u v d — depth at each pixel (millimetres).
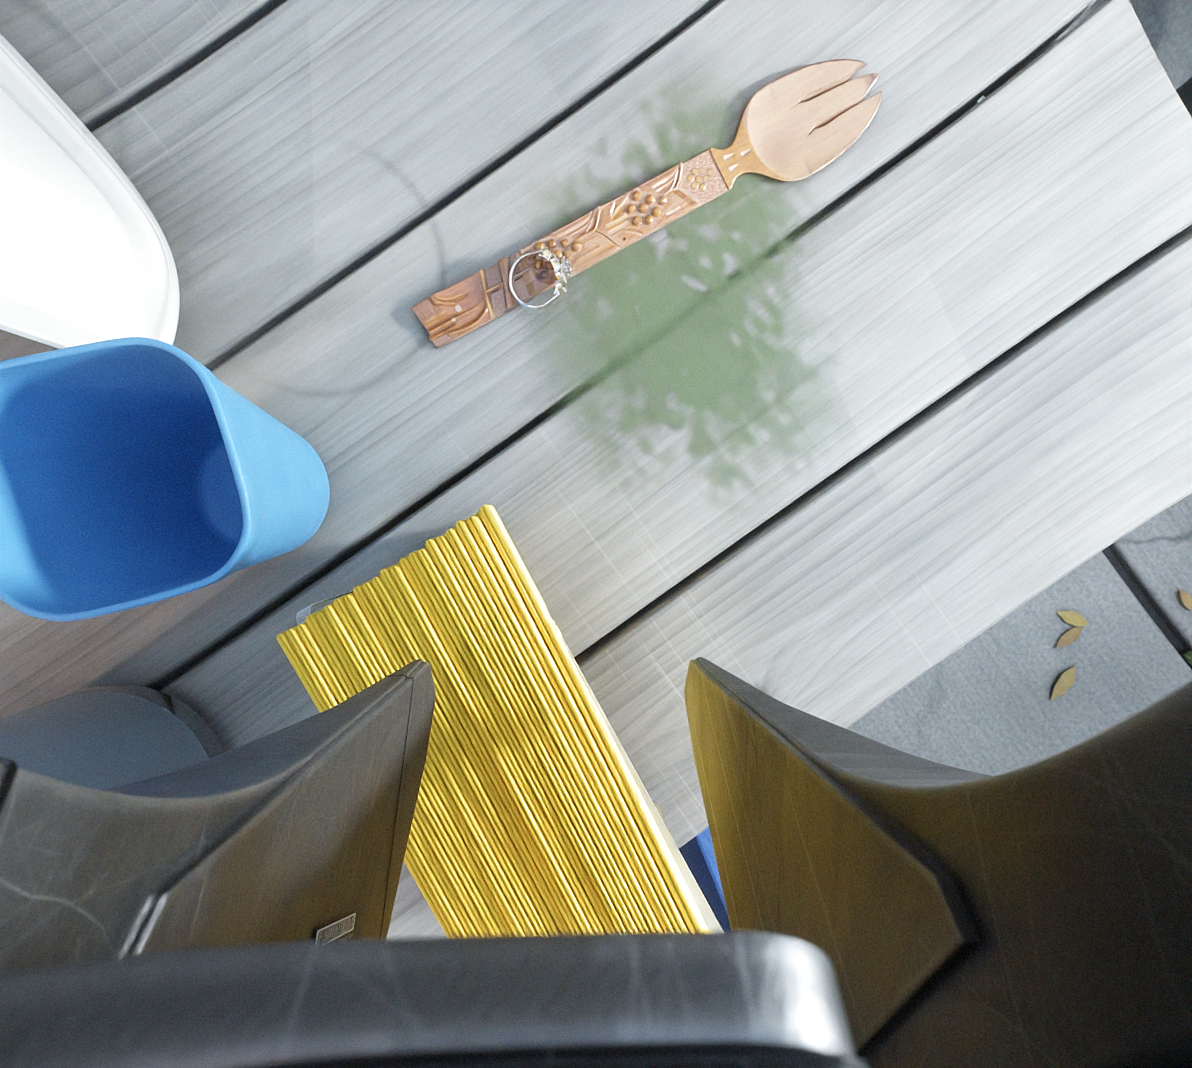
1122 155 293
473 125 283
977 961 55
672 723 296
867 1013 71
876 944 68
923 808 61
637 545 292
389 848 117
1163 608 882
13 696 286
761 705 107
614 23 283
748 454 292
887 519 295
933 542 297
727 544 294
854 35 287
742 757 109
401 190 283
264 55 279
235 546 281
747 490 293
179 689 288
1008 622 874
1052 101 291
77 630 286
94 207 228
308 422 285
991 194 291
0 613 284
